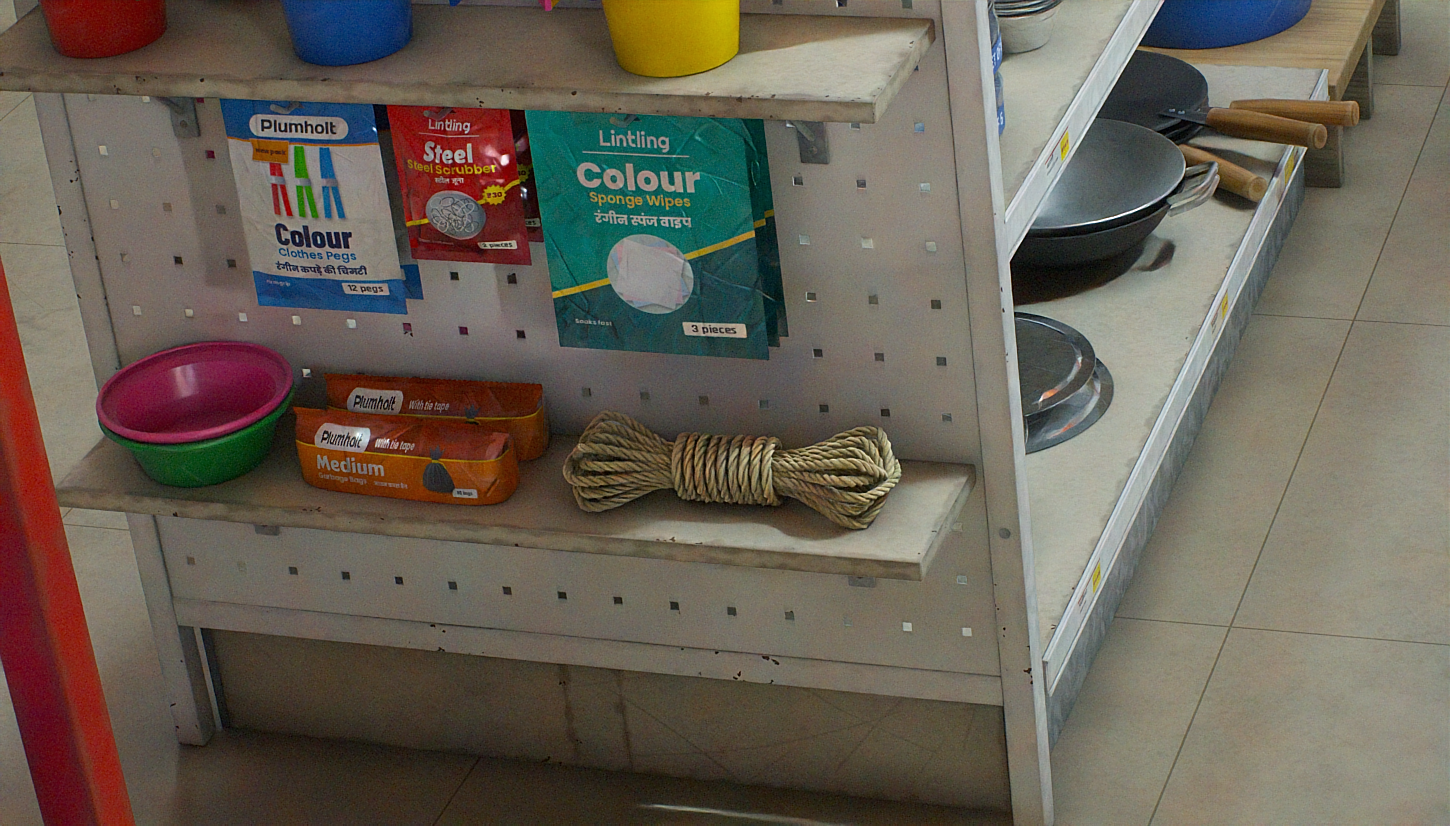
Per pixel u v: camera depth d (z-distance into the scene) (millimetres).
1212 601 3237
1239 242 3512
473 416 2850
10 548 1377
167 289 2957
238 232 2903
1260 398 3558
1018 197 2829
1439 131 4061
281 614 3094
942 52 2611
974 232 2674
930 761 2982
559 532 2759
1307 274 3783
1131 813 2962
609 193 2655
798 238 2732
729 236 2643
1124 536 3110
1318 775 2979
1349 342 3640
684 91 2528
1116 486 3121
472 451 2789
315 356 2942
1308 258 3816
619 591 2961
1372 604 3202
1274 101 3694
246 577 3088
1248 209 3574
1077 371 3244
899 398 2775
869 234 2709
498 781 3106
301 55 2652
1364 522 3328
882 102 2496
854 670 2920
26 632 1397
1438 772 2963
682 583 2935
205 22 2750
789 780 3041
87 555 3533
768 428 2829
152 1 2709
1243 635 3181
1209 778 2993
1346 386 3560
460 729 3134
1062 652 2939
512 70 2596
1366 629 3167
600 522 2764
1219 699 3096
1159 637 3194
